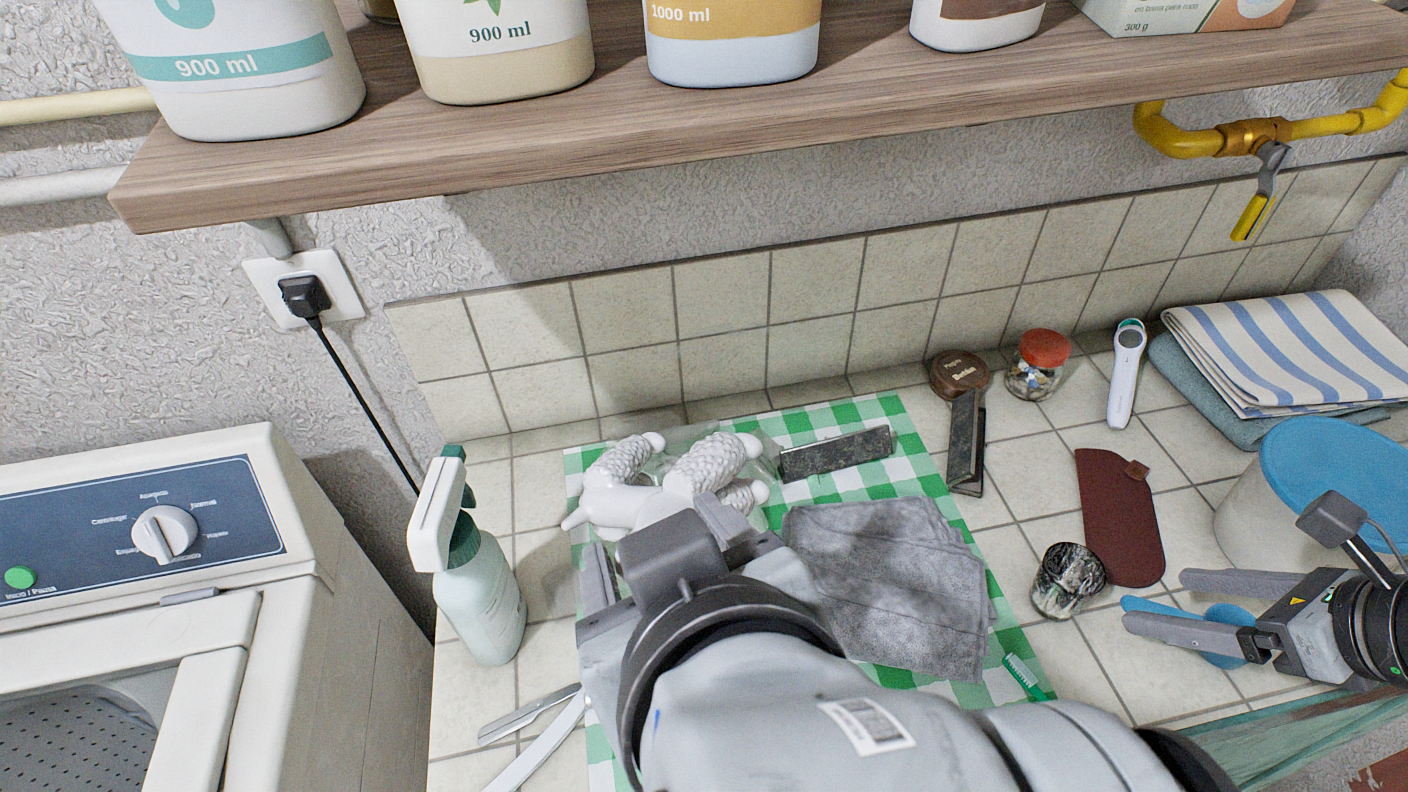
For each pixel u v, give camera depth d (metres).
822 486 0.829
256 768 0.619
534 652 0.704
